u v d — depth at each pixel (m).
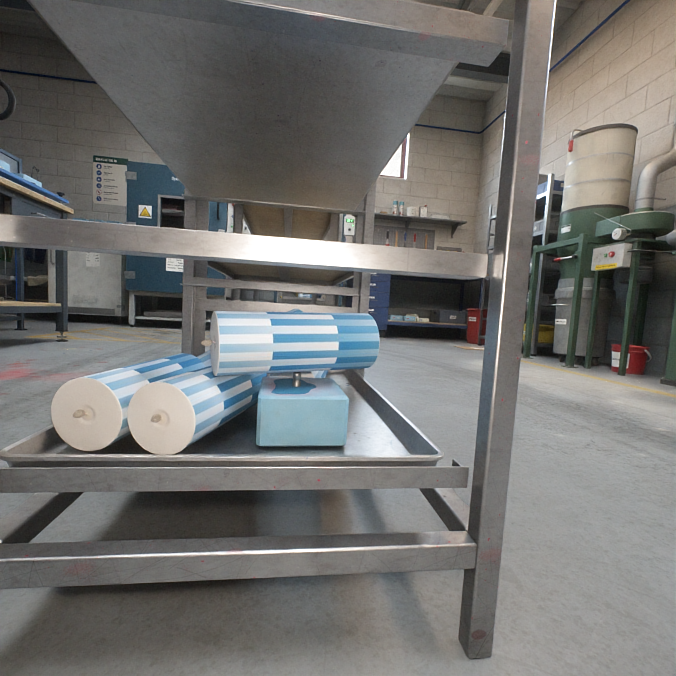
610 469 0.831
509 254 0.318
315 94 0.421
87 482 0.310
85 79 4.620
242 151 0.589
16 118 4.554
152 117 0.495
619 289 3.043
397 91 0.406
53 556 0.292
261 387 0.453
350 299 4.883
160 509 0.570
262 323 0.427
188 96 0.440
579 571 0.483
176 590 0.413
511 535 0.555
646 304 2.741
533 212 0.317
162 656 0.335
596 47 3.391
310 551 0.318
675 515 0.642
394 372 2.018
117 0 0.300
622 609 0.422
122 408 0.371
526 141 0.311
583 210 2.765
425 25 0.314
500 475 0.336
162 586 0.417
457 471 0.355
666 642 0.381
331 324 0.464
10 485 0.302
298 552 0.316
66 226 0.291
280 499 0.620
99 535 0.500
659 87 2.784
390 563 0.329
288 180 0.711
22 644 0.339
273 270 1.324
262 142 0.552
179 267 4.067
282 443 0.416
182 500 0.600
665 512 0.651
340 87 0.405
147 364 0.463
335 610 0.398
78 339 2.699
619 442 1.027
